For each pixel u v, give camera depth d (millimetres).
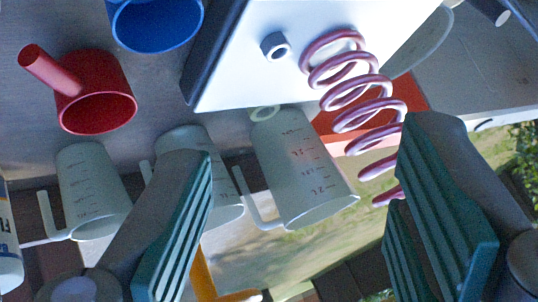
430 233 86
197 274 2000
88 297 70
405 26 584
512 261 62
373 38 578
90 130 506
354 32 526
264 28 465
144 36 427
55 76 397
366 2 498
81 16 432
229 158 899
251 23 449
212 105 563
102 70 460
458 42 2031
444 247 77
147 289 75
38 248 2052
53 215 684
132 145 699
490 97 1937
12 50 431
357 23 530
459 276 70
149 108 625
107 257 81
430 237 85
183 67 573
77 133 492
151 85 579
